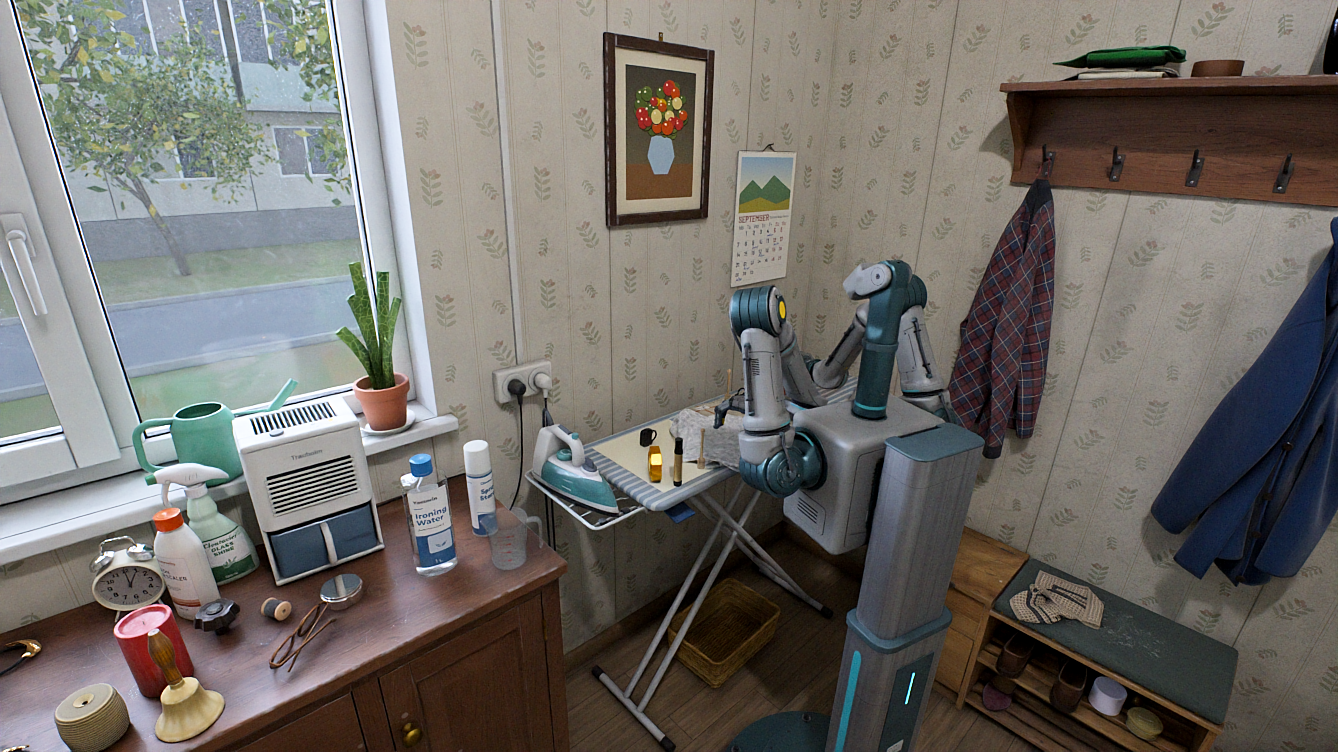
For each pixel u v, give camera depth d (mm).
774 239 2018
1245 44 1242
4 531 928
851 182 2020
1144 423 1553
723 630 2111
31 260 916
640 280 1679
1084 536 1729
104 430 1042
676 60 1532
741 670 1957
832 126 2022
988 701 1764
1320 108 1170
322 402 1126
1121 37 1398
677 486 1412
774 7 1724
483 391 1441
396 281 1343
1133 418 1569
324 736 918
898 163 1884
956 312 1860
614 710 1806
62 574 979
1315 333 1157
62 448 1008
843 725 1203
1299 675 1416
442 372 1355
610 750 1683
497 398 1451
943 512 1022
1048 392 1714
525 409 1540
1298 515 1239
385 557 1147
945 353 1918
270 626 973
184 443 1033
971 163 1723
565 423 1644
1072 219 1568
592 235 1526
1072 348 1641
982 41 1624
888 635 1087
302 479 1023
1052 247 1582
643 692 1869
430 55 1145
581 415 1675
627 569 2008
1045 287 1602
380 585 1074
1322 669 1380
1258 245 1306
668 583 2193
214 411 1116
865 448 1046
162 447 1128
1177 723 1534
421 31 1122
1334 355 1154
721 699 1851
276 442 982
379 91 1183
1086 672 1604
